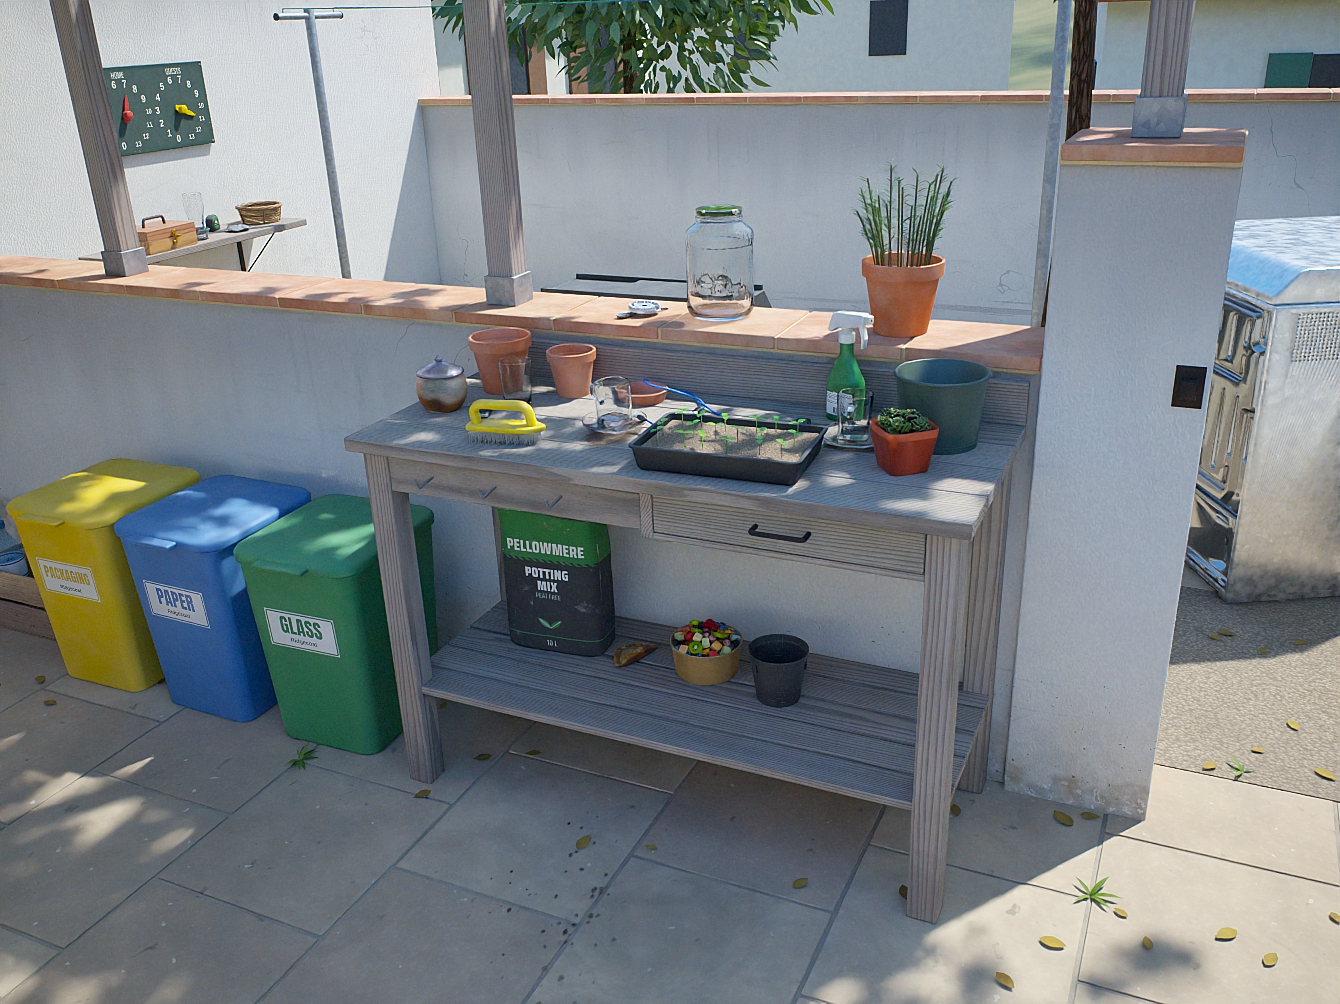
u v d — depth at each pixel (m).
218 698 3.001
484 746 2.873
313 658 2.777
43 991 2.189
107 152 3.243
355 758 2.846
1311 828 2.481
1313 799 2.569
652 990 2.137
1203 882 2.343
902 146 5.461
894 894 2.344
